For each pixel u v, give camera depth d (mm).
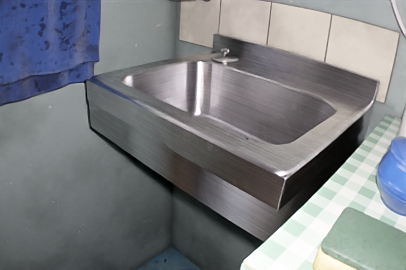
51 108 725
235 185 398
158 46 903
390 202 303
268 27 709
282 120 645
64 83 676
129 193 1043
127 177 1010
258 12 710
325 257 229
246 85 685
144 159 534
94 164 891
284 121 642
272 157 377
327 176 489
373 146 445
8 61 519
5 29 490
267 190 364
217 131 426
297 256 257
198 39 869
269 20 701
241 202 403
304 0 627
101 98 573
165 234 1286
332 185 353
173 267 1252
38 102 692
